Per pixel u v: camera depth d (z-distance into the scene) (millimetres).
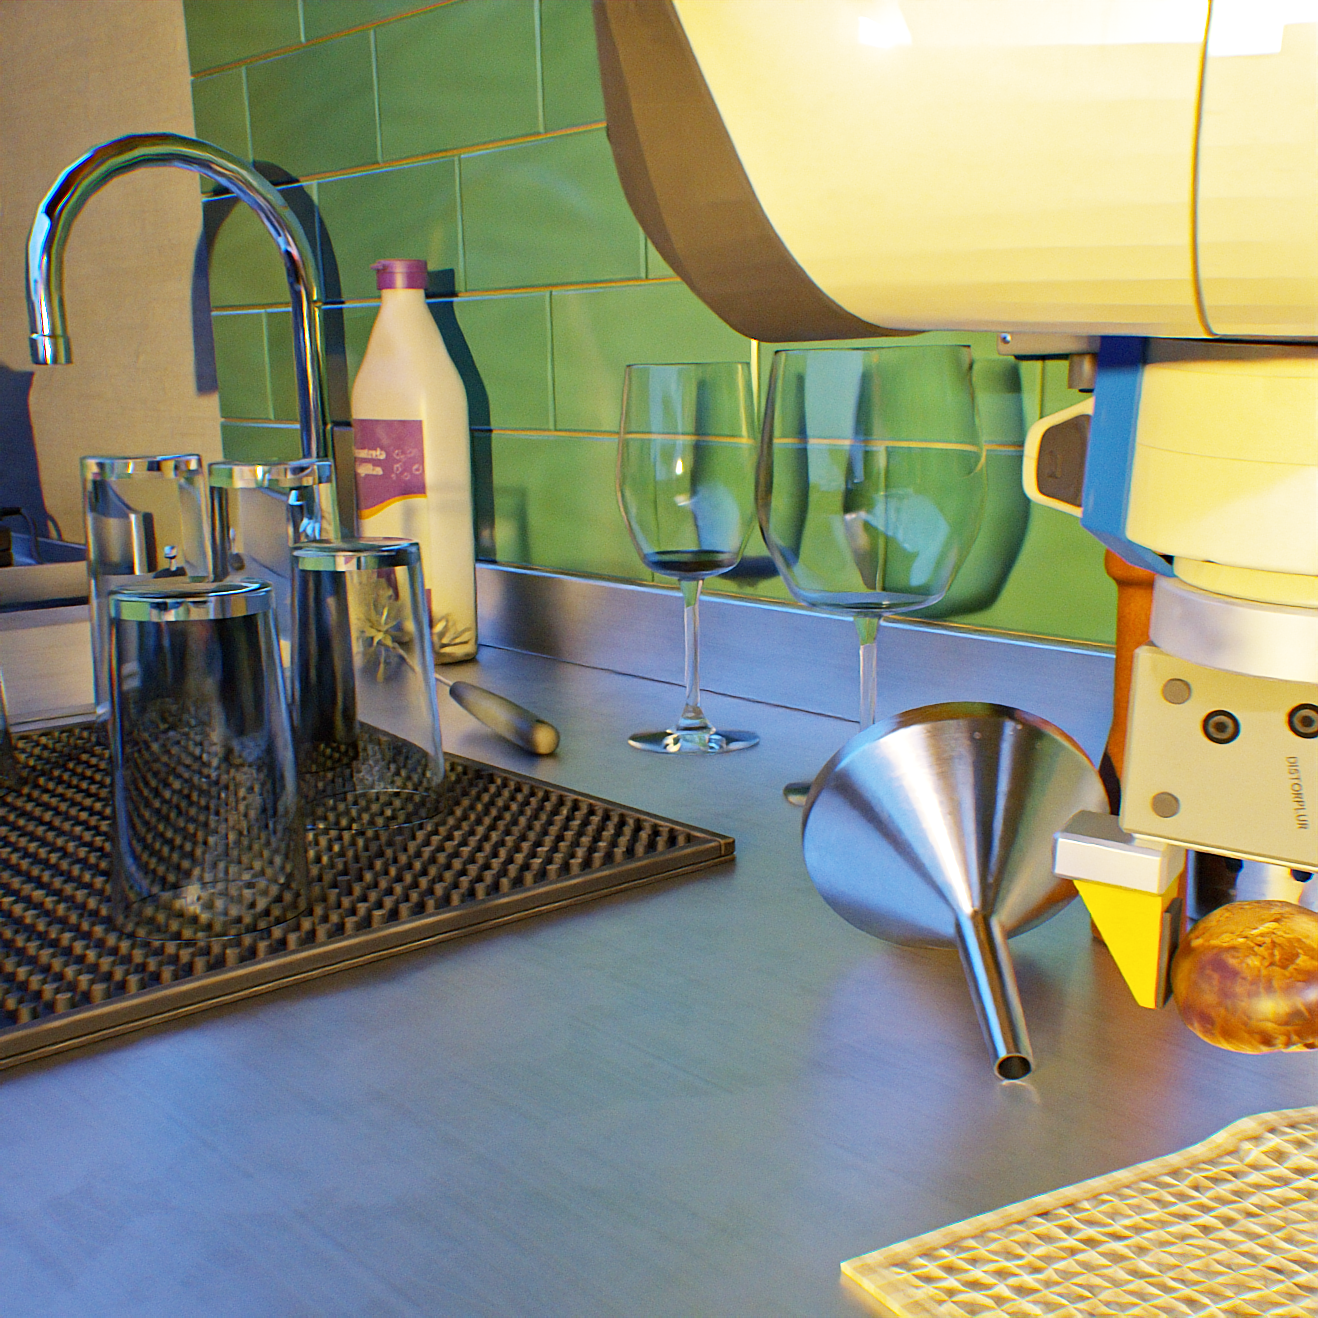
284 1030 517
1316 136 248
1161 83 254
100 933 587
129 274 1630
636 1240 391
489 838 707
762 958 568
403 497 1114
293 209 1350
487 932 599
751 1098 462
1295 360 338
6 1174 434
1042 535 828
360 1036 511
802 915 610
